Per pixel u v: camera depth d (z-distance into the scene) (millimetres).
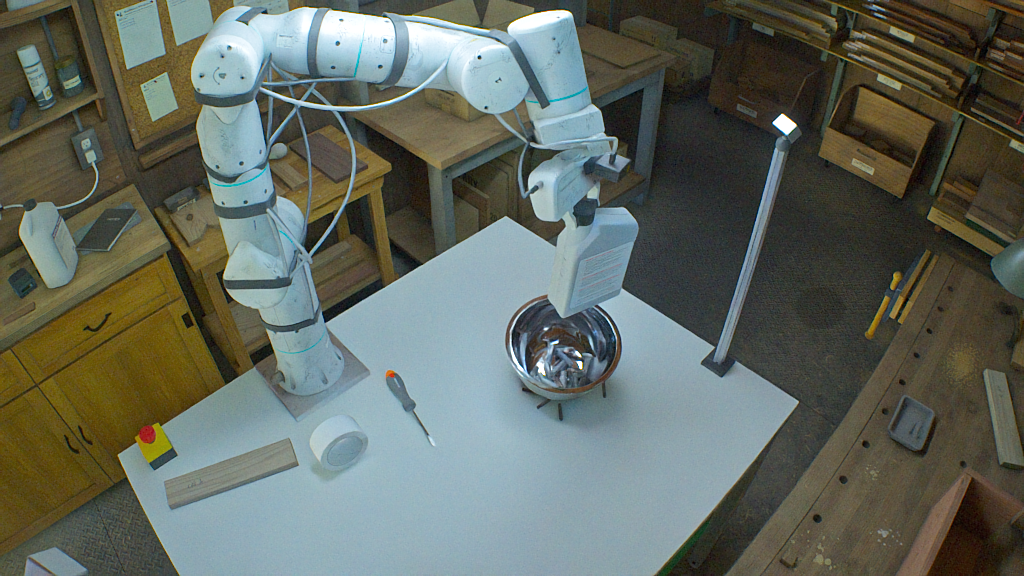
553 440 1281
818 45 3355
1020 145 2652
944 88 2992
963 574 984
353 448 1231
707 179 3599
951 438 1249
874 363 2559
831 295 2884
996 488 976
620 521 1142
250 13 858
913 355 1445
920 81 3007
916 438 1256
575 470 1228
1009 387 1347
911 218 3376
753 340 2675
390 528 1126
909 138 3499
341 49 883
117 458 1931
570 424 1310
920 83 3012
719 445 1265
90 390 1739
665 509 1159
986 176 2033
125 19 1667
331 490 1181
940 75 3020
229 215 954
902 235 3250
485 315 1543
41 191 1709
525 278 1642
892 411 1320
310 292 1190
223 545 1070
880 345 2637
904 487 1167
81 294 1580
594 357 1407
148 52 1791
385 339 1482
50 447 1688
